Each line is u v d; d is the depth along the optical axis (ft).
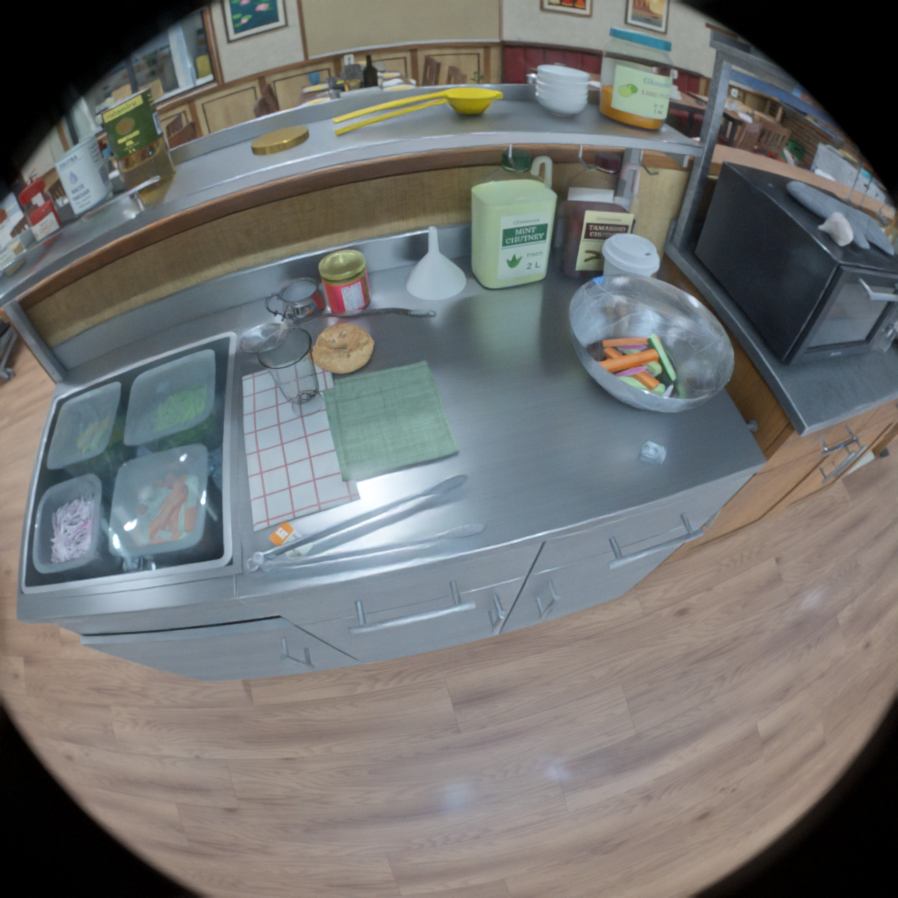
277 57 7.768
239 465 1.941
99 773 3.093
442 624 2.836
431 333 2.314
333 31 7.495
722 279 2.479
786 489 3.472
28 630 3.952
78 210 1.318
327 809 3.284
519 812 3.267
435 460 1.932
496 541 1.743
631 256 2.041
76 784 2.902
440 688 3.986
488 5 7.470
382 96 1.649
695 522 2.400
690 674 3.875
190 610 1.655
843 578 4.169
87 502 1.942
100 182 1.301
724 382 1.748
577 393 2.098
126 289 2.148
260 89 8.474
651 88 1.400
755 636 3.989
